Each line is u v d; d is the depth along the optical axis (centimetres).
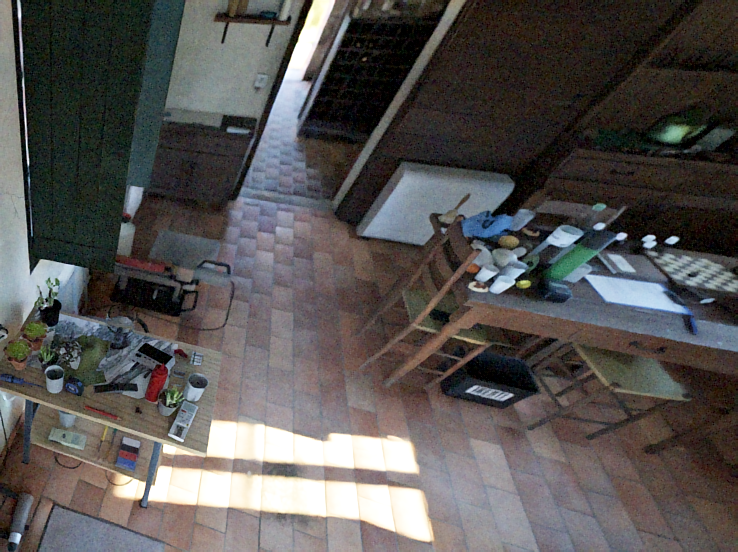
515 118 268.3
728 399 231.3
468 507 194.7
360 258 325.7
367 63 415.0
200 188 362.8
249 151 352.3
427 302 226.1
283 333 272.8
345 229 353.4
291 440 220.2
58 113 122.4
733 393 233.9
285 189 401.6
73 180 137.4
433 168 297.0
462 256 188.1
